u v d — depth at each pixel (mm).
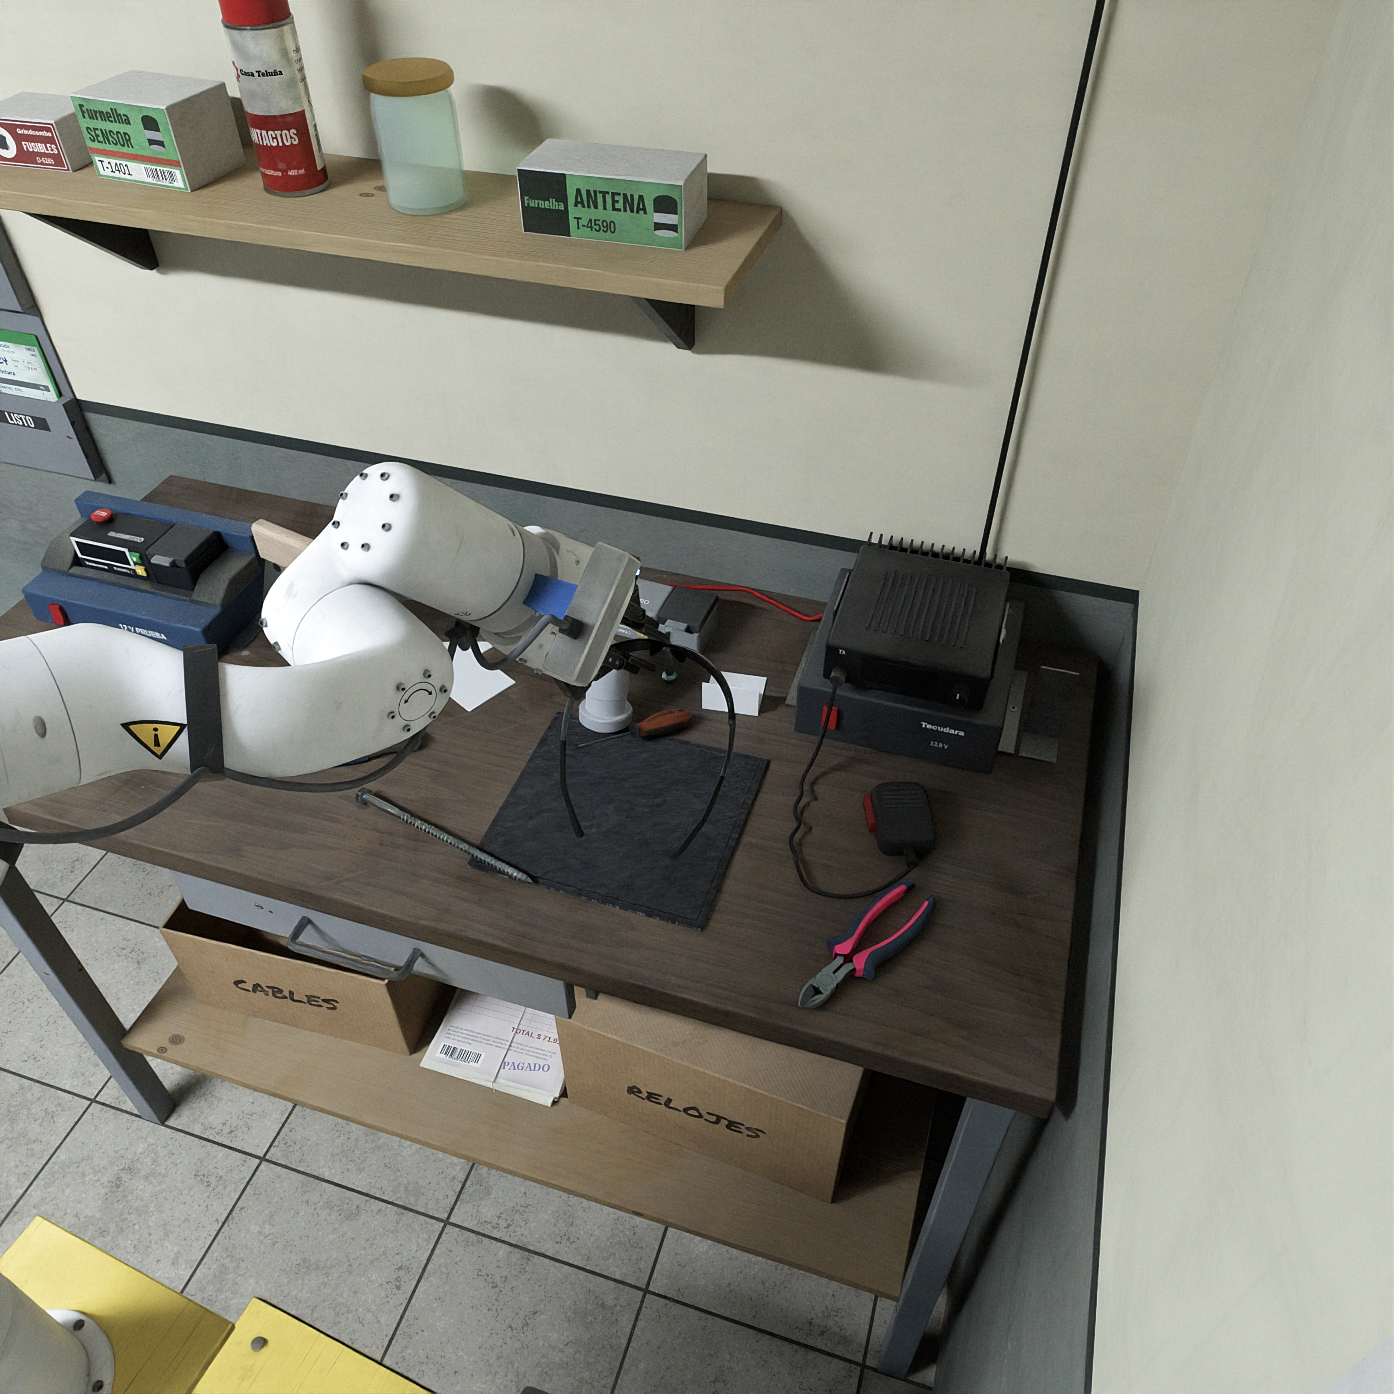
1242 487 853
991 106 1008
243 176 1183
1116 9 932
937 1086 992
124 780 1216
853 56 1015
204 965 1670
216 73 1214
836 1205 1542
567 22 1070
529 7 1072
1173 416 1144
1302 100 935
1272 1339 444
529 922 1083
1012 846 1149
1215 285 1050
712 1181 1565
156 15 1191
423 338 1360
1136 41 943
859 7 988
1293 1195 455
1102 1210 788
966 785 1209
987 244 1088
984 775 1220
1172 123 974
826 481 1321
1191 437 1153
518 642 789
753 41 1032
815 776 1219
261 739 615
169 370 1521
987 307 1128
